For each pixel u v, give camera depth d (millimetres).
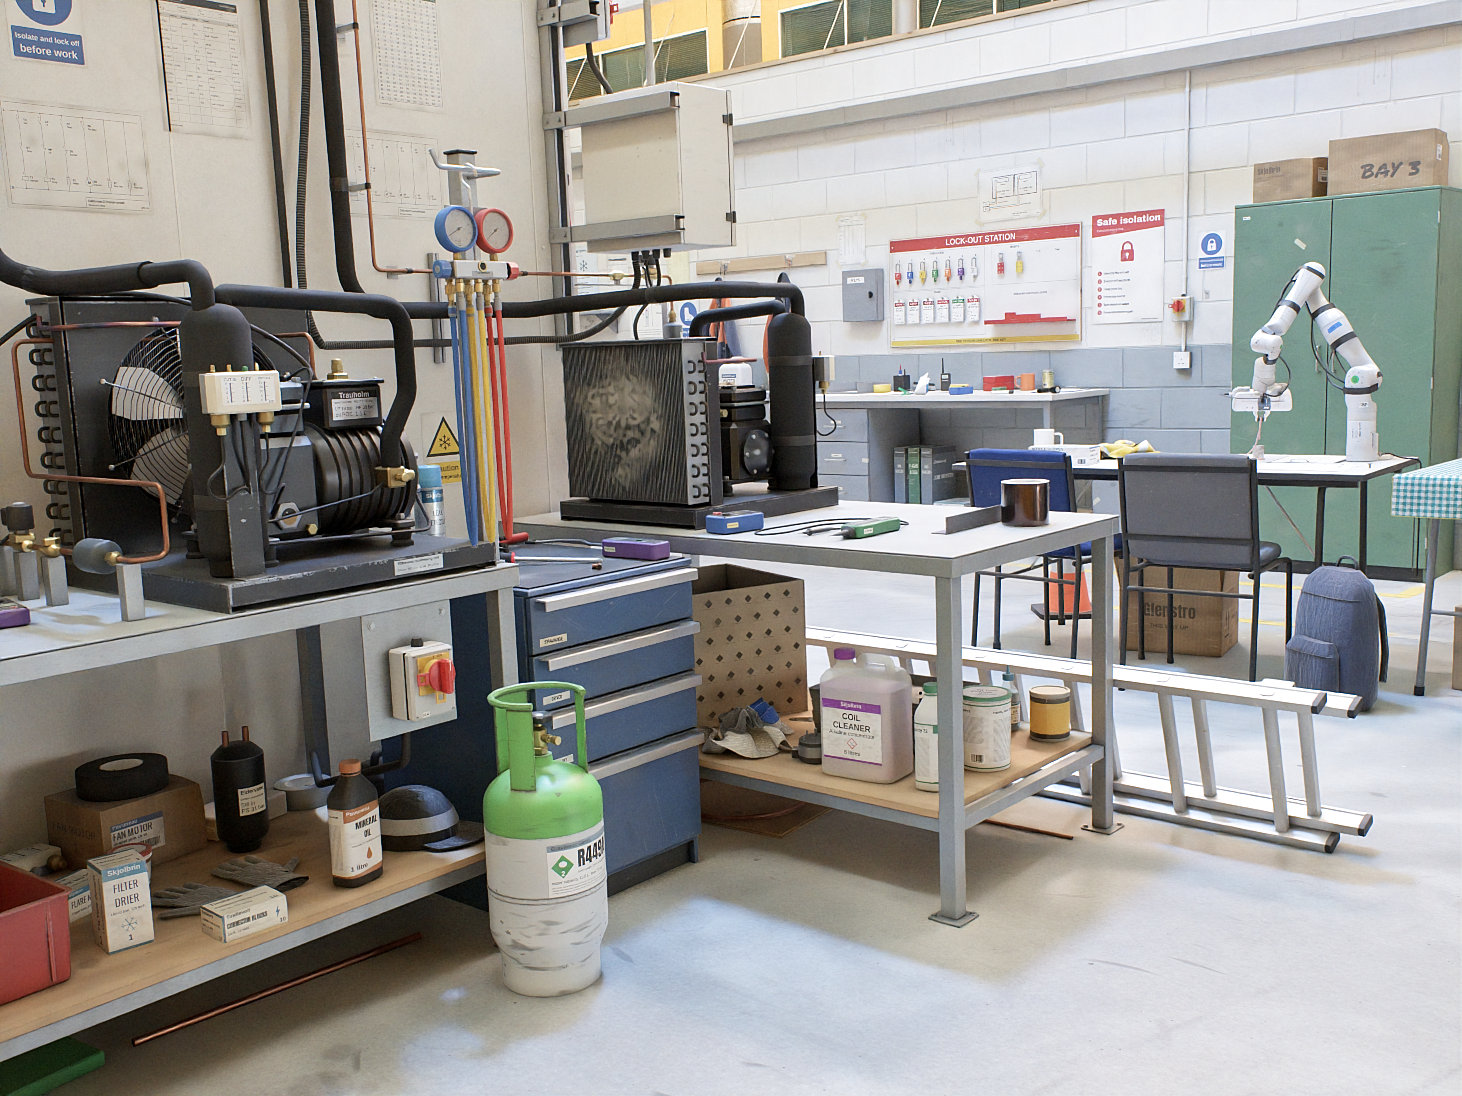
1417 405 6547
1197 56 7354
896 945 2891
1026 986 2691
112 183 2986
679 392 3414
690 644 3292
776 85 9238
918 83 8551
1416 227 6453
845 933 2957
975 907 3068
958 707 2938
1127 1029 2514
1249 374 7023
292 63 3282
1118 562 5420
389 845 2866
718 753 3464
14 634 2286
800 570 7699
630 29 19460
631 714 3159
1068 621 6074
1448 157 6686
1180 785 3522
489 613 2852
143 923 2450
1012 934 2925
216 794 2866
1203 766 3507
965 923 2978
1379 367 6631
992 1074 2377
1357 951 2797
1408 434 6589
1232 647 5471
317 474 2693
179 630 2312
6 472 2866
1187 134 7520
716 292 3495
